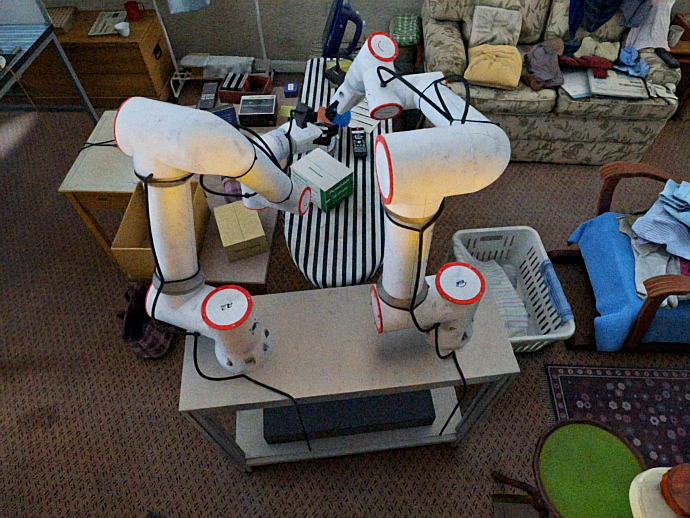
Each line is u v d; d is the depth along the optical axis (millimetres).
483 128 737
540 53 2376
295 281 2249
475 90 2371
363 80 1091
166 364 1996
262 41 2936
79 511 1649
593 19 2426
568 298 2172
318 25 3064
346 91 1189
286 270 2289
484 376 1138
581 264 2290
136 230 1438
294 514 1644
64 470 1735
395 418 1602
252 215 1443
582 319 2104
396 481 1707
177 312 1039
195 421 1170
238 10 3004
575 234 2147
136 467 1742
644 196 2566
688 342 1901
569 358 1990
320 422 1597
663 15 2395
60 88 3016
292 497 1678
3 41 2267
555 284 1933
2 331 2098
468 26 2581
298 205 1177
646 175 1835
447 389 1764
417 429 1676
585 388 1903
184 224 946
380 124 1750
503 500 1657
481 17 2437
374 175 1583
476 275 1065
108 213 2533
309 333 1214
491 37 2446
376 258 1370
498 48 2404
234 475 1725
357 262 1364
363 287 1298
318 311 1253
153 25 2887
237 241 1381
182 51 3263
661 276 1527
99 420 1851
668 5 2382
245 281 1396
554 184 2628
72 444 1794
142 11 2932
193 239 993
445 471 1725
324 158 1482
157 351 1957
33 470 1734
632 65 2381
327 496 1679
